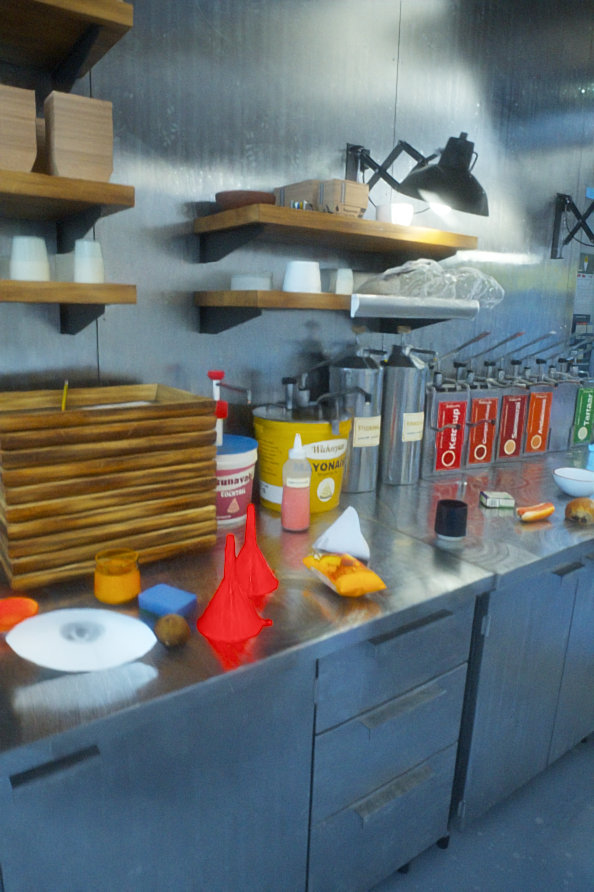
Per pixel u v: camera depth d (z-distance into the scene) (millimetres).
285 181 1717
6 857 795
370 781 1244
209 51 1510
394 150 1675
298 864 1162
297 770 1103
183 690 877
